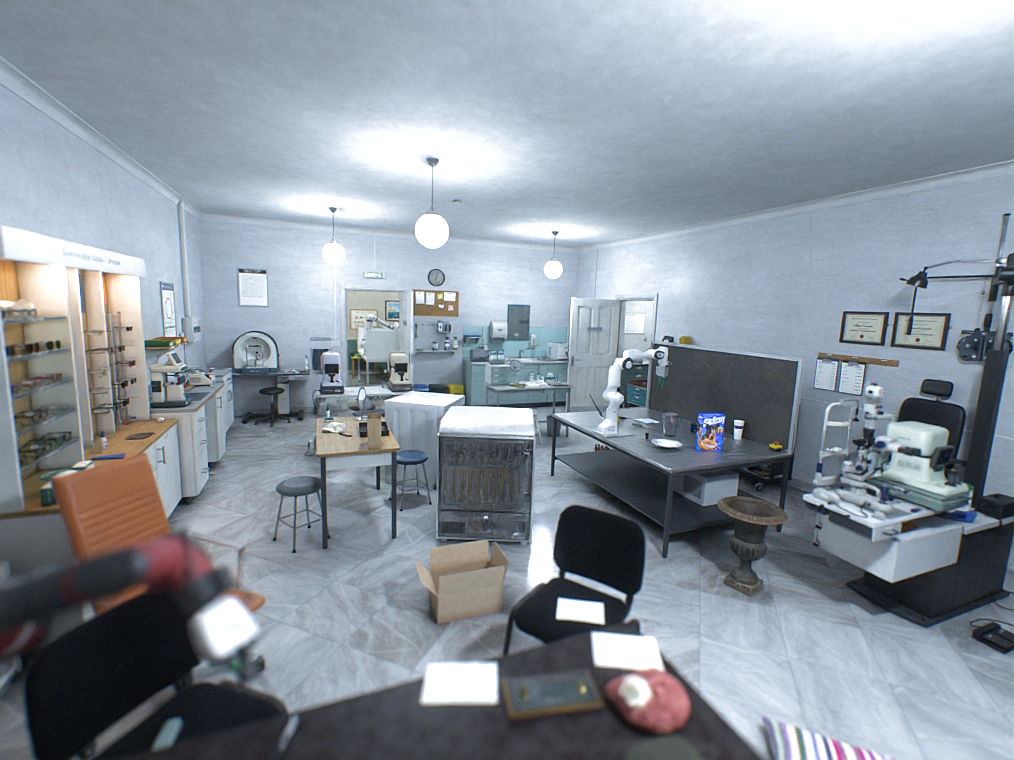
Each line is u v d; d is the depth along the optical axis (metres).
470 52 2.256
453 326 8.611
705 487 3.996
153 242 4.975
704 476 4.019
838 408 4.738
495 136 3.353
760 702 2.278
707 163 3.784
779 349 5.328
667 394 5.380
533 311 9.179
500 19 1.989
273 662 2.421
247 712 1.573
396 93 2.724
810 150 3.409
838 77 2.367
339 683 2.302
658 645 2.644
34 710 1.305
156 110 3.100
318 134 3.440
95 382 3.483
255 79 2.612
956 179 3.815
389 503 4.395
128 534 2.132
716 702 2.269
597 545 2.402
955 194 3.834
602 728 1.251
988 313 3.555
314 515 4.095
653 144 3.401
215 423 5.079
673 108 2.792
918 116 2.782
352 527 3.902
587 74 2.426
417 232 3.935
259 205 6.132
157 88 2.770
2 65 2.526
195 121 3.271
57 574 0.898
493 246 8.680
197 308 6.740
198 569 1.022
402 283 8.153
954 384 3.869
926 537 2.751
